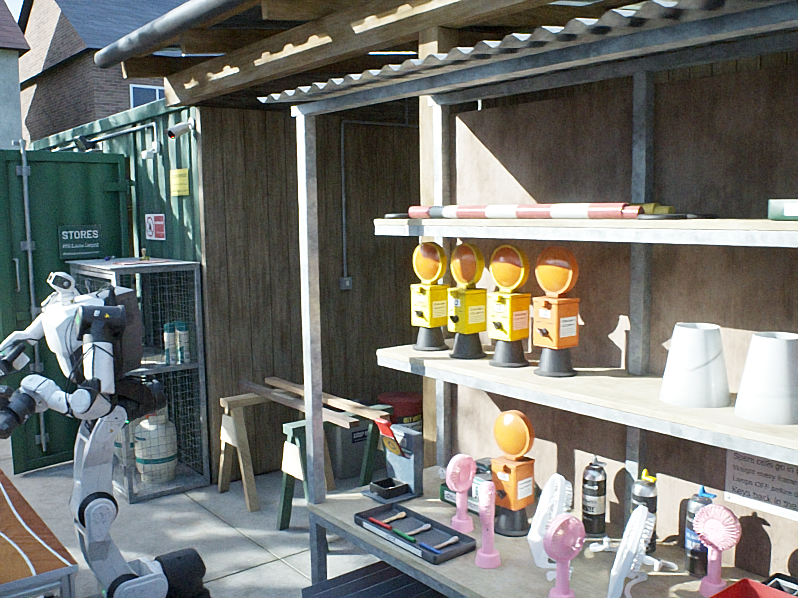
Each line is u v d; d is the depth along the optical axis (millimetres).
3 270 4824
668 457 2019
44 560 2005
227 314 4744
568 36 1466
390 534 2073
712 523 1741
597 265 2148
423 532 2135
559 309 1993
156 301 5218
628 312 2081
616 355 2123
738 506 1874
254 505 4393
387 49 4327
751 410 1577
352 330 5340
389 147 5407
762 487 1821
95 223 5297
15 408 2485
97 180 5282
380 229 2390
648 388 1876
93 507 2732
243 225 4760
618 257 2091
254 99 4770
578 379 1988
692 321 1933
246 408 4879
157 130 5029
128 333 2755
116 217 5411
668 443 2016
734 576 1843
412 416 5233
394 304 5552
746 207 1796
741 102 1782
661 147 1958
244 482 4397
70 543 3963
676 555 1967
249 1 3163
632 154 2028
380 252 5435
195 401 4851
